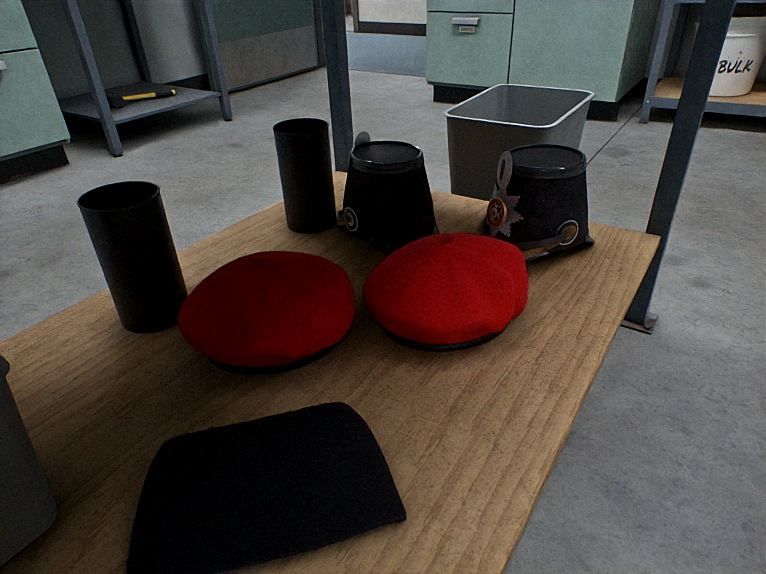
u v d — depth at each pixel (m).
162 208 0.806
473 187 1.345
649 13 2.468
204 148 2.368
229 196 1.897
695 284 1.323
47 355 0.816
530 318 0.854
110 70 2.798
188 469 0.571
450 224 1.150
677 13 2.589
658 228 1.071
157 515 0.542
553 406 0.692
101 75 2.767
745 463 0.877
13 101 1.943
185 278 0.995
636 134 2.328
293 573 0.519
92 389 0.749
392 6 5.048
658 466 0.876
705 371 1.061
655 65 2.329
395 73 3.601
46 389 0.752
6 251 1.591
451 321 0.732
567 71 2.432
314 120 1.108
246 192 1.924
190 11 3.086
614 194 1.800
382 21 5.170
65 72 2.625
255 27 3.270
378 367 0.766
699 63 0.913
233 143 2.418
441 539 0.543
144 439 0.668
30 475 0.529
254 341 0.701
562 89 1.457
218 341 0.706
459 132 1.287
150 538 0.529
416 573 0.515
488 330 0.762
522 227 0.934
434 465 0.620
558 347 0.791
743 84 2.302
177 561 0.515
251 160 2.215
